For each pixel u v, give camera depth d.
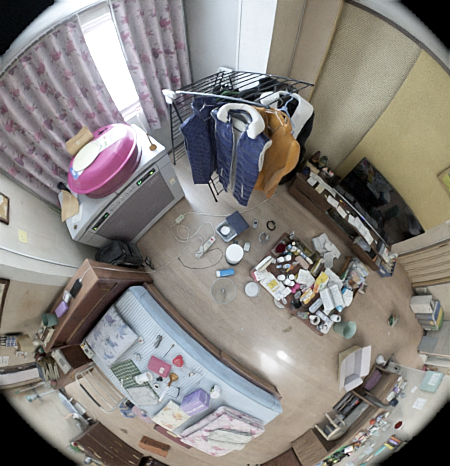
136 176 1.232
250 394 0.972
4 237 0.375
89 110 0.924
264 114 0.832
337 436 0.611
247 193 1.376
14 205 0.559
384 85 0.628
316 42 0.707
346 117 1.163
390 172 1.124
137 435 0.894
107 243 1.431
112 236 1.450
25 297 0.498
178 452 0.822
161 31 0.795
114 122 1.227
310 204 1.943
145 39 0.746
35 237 0.704
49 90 0.494
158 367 0.985
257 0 0.407
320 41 0.676
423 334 1.302
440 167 0.576
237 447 0.561
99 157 0.948
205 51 1.074
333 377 1.346
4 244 0.359
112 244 1.334
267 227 1.986
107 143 0.988
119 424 0.937
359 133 1.175
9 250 0.387
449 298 0.848
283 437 0.992
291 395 1.303
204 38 0.930
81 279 0.825
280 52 0.852
